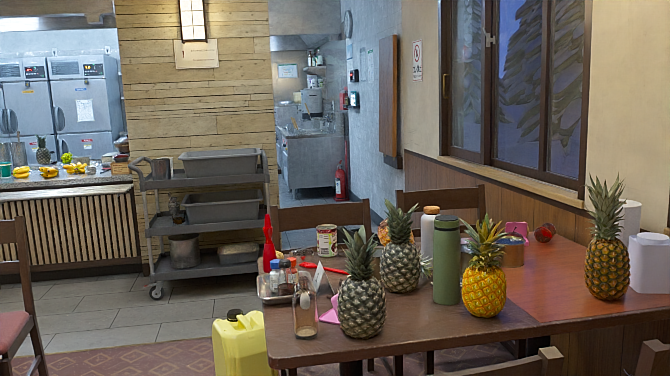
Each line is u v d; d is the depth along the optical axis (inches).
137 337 117.14
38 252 152.09
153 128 150.05
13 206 148.72
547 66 90.77
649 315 54.57
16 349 81.89
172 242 141.83
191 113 151.11
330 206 92.73
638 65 64.89
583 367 80.40
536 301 58.22
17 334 82.72
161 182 131.83
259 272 71.73
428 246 69.14
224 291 142.75
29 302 91.17
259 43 150.91
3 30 186.24
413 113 152.37
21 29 187.20
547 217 87.60
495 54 109.58
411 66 151.06
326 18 244.76
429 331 52.34
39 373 95.15
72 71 288.47
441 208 102.28
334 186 282.93
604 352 75.21
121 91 325.25
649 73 63.21
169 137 151.19
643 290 58.82
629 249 61.18
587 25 73.90
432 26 132.66
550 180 91.89
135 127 149.16
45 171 151.48
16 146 182.56
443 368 99.16
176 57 147.48
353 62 226.03
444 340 50.91
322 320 55.50
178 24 146.17
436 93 133.39
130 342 114.84
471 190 101.96
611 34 69.23
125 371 102.60
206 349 110.45
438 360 102.16
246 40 150.16
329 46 281.29
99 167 170.95
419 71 144.23
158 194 153.39
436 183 138.01
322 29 245.33
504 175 102.04
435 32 130.97
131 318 127.43
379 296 50.74
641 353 38.67
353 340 51.15
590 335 78.20
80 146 295.36
